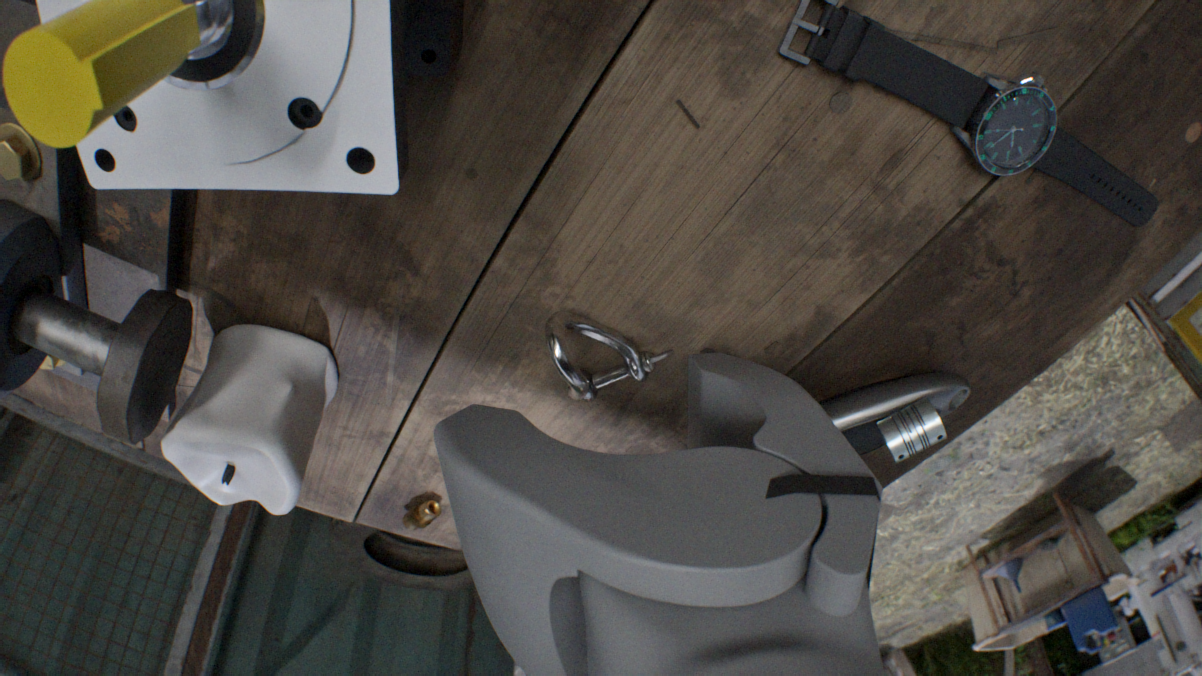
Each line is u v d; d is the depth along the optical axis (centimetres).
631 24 18.1
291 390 25.1
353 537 134.4
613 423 33.1
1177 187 22.5
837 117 20.7
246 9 8.7
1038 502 245.8
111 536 125.9
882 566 277.6
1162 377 181.4
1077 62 18.5
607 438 34.2
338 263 24.3
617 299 26.7
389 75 10.0
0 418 114.5
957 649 405.7
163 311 19.2
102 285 22.4
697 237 24.5
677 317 27.7
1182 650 242.5
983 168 21.0
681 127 20.9
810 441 13.8
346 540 135.4
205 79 9.4
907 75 19.0
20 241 16.0
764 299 27.1
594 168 22.0
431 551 162.7
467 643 170.9
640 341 28.7
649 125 20.8
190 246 22.8
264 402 23.8
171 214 20.4
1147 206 23.1
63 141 6.0
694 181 22.6
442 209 22.8
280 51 9.3
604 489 12.6
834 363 30.6
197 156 10.6
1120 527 299.3
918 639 414.0
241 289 24.8
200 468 23.6
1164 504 278.3
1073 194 23.1
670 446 35.1
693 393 21.1
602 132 20.9
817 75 19.5
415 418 32.1
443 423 17.5
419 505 38.3
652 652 9.9
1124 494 260.3
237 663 126.4
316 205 22.1
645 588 10.8
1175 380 184.2
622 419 33.0
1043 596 243.2
